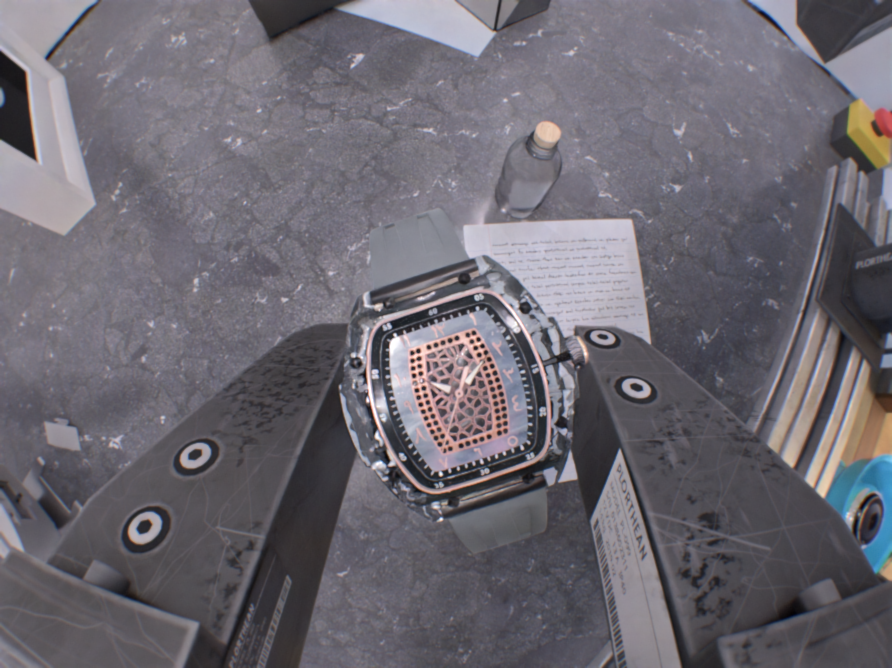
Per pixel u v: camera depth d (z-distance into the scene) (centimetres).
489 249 32.2
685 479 5.2
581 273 32.3
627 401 6.8
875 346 28.2
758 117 35.5
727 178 34.2
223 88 33.2
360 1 34.9
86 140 32.2
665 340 32.0
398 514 29.7
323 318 31.1
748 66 36.5
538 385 7.7
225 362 30.4
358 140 32.9
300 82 33.5
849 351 29.1
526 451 7.8
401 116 33.3
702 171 34.1
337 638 28.1
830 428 27.7
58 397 29.1
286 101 33.2
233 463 5.7
